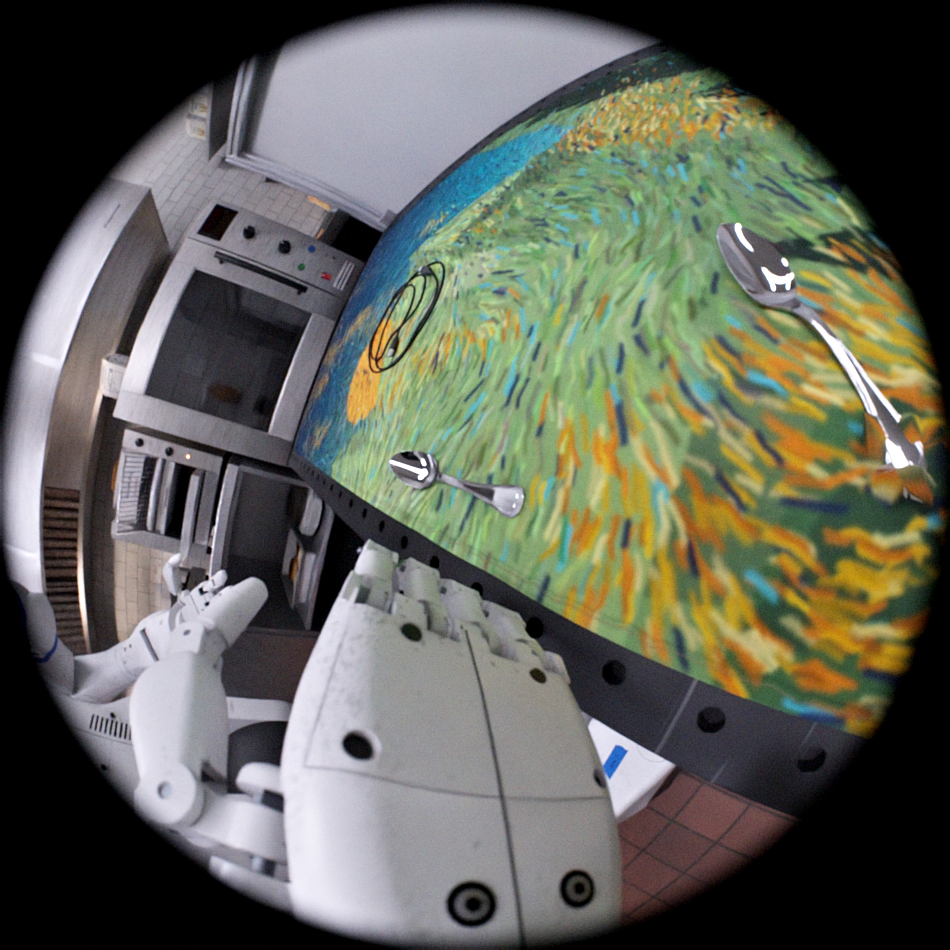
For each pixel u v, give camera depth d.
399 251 0.601
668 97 0.150
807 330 0.089
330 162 0.604
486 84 0.345
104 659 0.300
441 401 0.296
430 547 0.257
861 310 0.066
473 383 0.265
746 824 0.317
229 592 0.089
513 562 0.191
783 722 0.067
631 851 0.473
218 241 0.695
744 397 0.113
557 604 0.162
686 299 0.140
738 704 0.084
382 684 0.056
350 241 1.524
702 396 0.128
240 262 0.722
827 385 0.083
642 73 0.177
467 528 0.229
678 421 0.136
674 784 0.508
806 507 0.086
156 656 0.356
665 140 0.155
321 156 0.578
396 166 0.619
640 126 0.176
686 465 0.129
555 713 0.071
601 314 0.179
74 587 0.803
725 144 0.114
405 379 0.370
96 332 0.748
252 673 0.977
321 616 1.288
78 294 0.465
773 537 0.094
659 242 0.156
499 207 0.323
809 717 0.059
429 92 0.378
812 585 0.077
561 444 0.185
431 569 0.144
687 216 0.141
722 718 0.094
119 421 1.008
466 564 0.222
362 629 0.069
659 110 0.159
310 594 1.155
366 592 0.090
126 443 0.776
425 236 0.499
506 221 0.292
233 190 1.056
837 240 0.070
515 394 0.225
